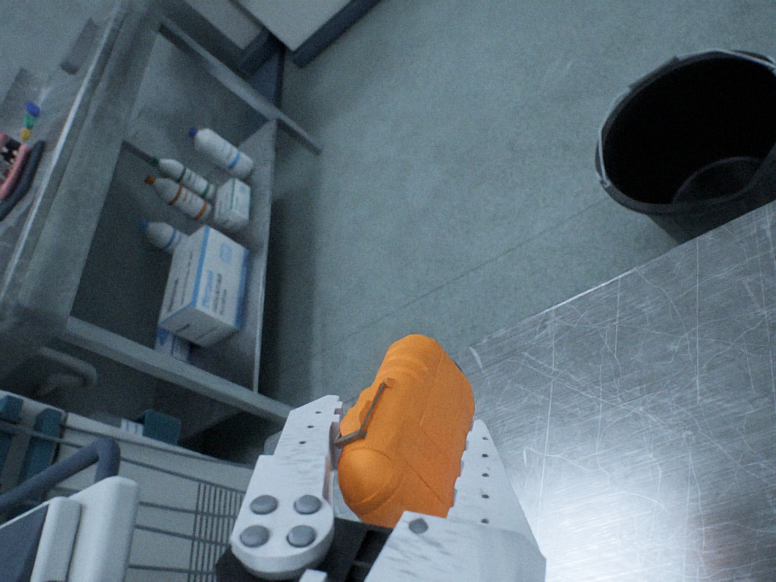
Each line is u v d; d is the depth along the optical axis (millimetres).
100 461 622
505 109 1789
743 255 332
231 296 1801
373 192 2053
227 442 1978
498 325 1456
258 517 132
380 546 140
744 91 1071
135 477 1357
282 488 141
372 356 1700
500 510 149
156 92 2699
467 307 1547
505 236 1567
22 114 2019
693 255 351
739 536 276
